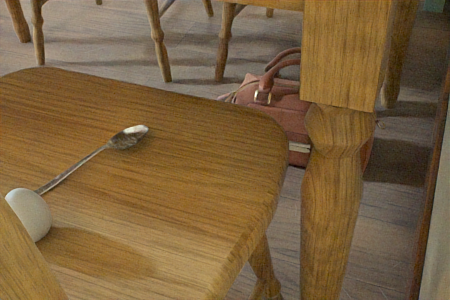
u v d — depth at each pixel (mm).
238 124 634
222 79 1458
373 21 387
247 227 523
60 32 1690
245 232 519
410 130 1285
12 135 638
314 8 396
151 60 1553
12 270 219
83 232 527
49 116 661
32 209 492
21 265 222
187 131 629
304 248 598
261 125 631
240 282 1003
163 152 605
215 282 481
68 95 691
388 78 1292
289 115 1127
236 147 605
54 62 1569
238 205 543
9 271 218
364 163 1151
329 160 500
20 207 487
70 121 652
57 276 492
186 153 602
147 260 500
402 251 1037
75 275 491
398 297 966
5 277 220
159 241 515
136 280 485
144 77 1493
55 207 553
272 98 1139
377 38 394
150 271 491
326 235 558
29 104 681
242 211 537
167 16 1732
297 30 1635
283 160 591
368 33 394
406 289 948
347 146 472
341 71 423
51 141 627
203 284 478
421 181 1165
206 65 1522
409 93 1388
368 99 431
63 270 496
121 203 552
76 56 1586
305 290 648
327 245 569
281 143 607
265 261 763
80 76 720
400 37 1208
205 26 1676
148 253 505
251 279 1007
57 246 516
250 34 1630
